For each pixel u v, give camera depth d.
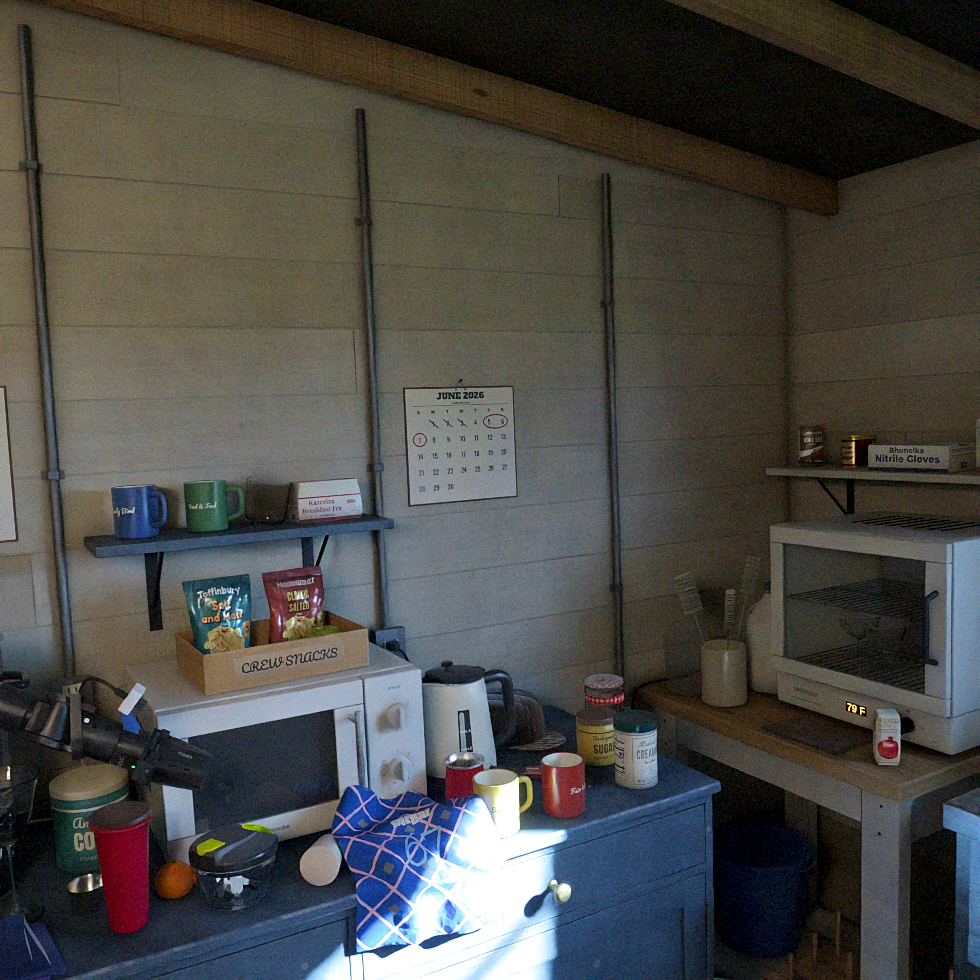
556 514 2.259
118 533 1.652
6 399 1.644
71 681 1.689
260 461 1.886
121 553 1.574
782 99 1.943
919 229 2.231
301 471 1.931
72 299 1.692
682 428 2.447
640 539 2.396
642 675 2.424
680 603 2.477
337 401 1.962
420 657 2.094
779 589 2.115
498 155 2.125
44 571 1.693
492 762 1.770
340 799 1.578
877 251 2.341
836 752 1.847
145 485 1.712
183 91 1.771
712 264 2.471
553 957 1.583
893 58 1.613
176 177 1.772
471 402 2.122
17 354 1.651
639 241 2.343
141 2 1.549
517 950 1.544
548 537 2.251
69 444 1.703
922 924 2.369
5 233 1.630
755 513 2.600
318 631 1.704
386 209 1.994
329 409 1.954
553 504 2.253
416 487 2.063
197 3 1.595
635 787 1.723
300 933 1.348
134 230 1.739
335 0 1.632
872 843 1.794
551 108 1.972
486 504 2.159
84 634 1.734
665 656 2.460
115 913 1.268
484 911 1.462
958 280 2.153
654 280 2.377
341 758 1.573
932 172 2.187
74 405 1.704
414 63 1.807
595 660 2.346
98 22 1.688
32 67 1.635
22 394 1.659
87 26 1.679
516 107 1.928
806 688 2.091
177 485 1.806
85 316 1.705
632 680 2.408
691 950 1.747
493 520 2.171
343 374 1.966
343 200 1.944
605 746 1.840
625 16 1.631
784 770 1.987
